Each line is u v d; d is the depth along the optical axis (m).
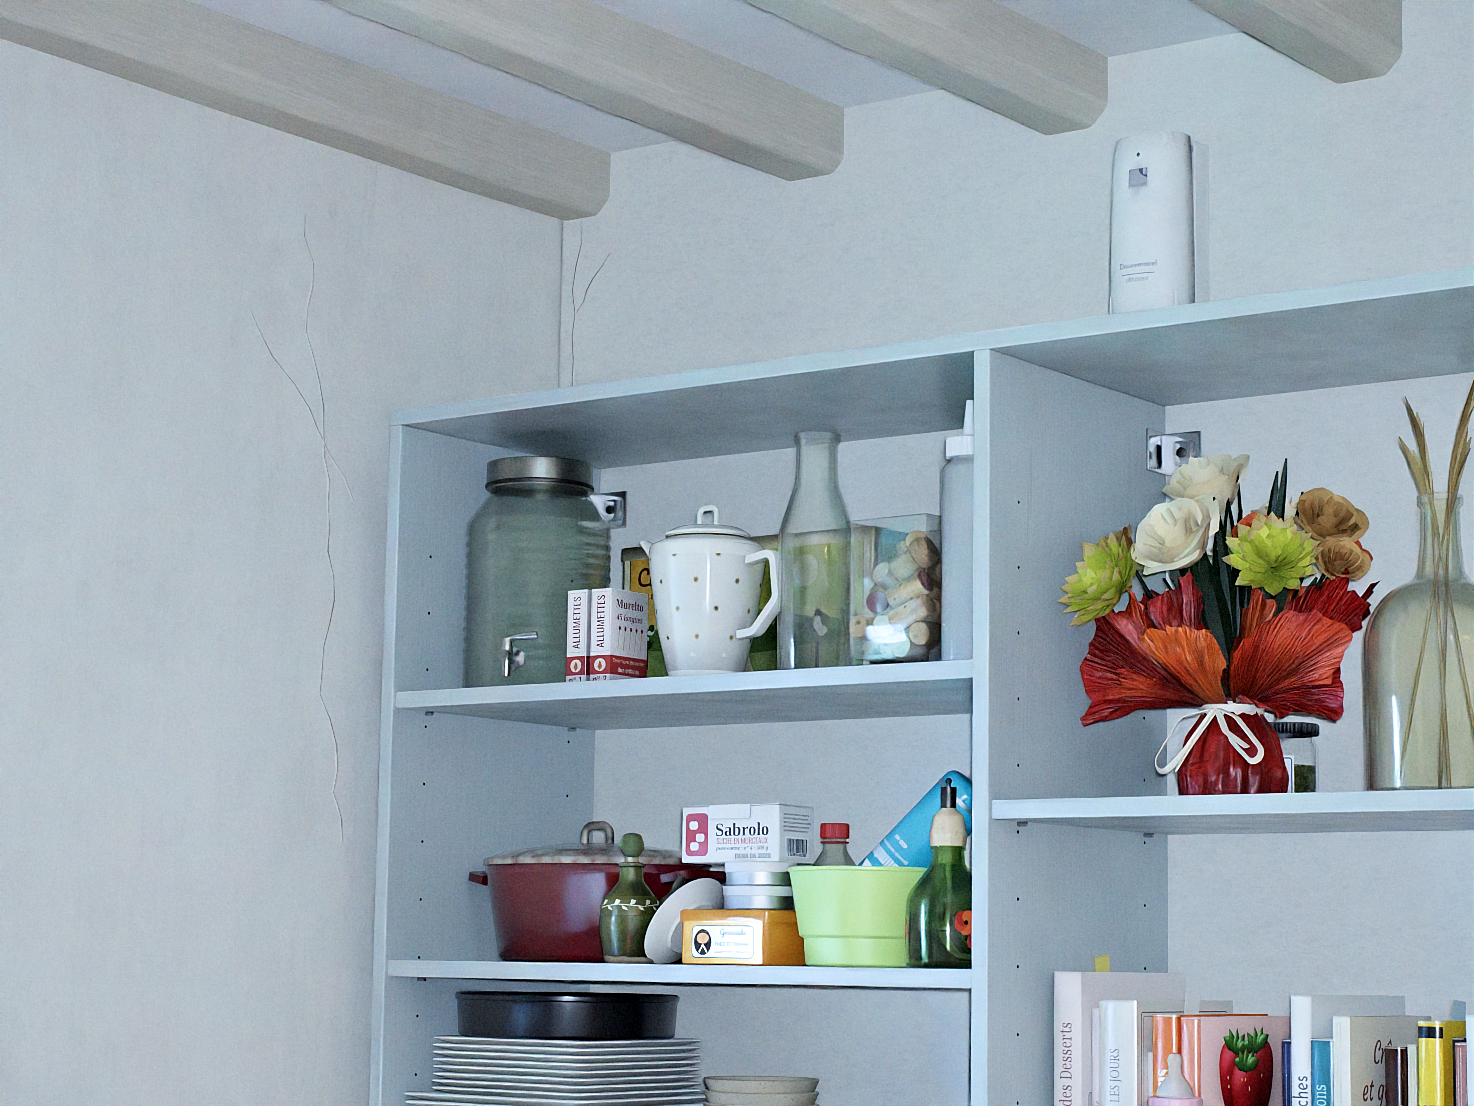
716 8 3.095
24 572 2.974
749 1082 3.093
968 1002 3.206
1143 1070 2.787
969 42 3.013
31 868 2.955
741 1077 3.207
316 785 3.284
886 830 3.296
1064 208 3.252
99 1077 3.007
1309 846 2.989
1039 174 3.276
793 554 3.213
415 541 3.323
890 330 3.372
